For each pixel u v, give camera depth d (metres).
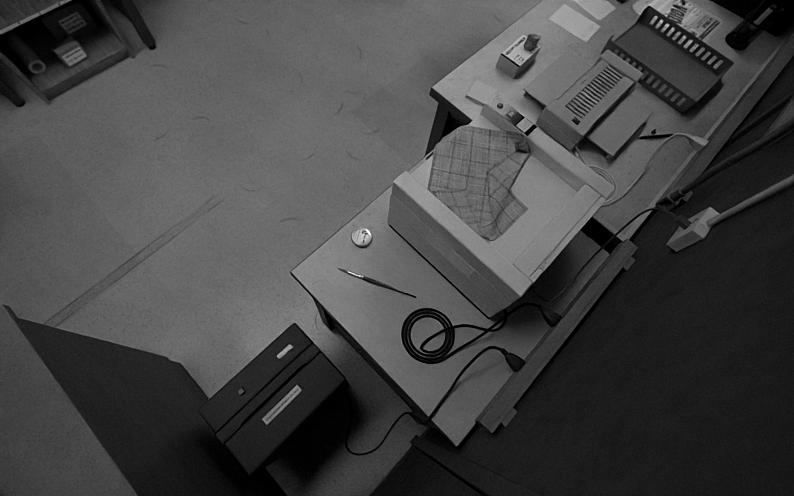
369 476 1.526
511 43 1.406
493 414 0.834
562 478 0.508
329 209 1.934
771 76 1.207
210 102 2.117
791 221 0.534
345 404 1.615
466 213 0.955
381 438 1.578
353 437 1.572
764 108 1.103
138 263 1.769
